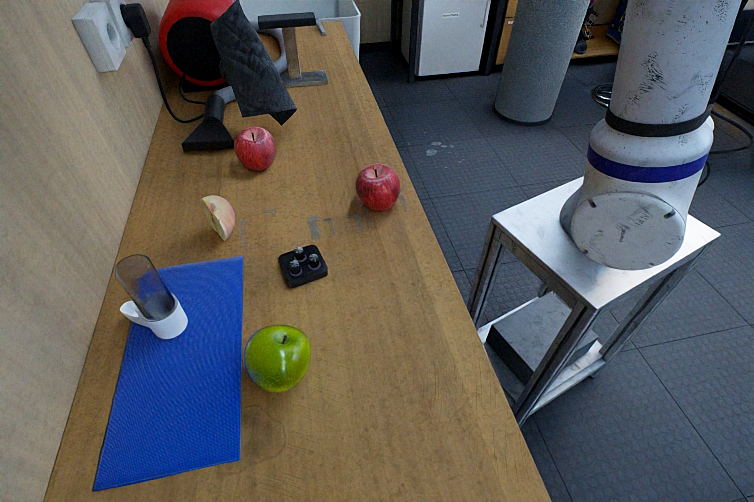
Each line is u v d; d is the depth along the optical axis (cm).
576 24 221.2
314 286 59.2
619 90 56.6
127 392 48.2
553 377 103.7
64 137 54.5
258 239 65.8
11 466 37.8
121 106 73.9
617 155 58.8
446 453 43.8
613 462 125.9
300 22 92.6
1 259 40.4
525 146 245.5
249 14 189.4
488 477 42.2
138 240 65.6
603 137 61.1
